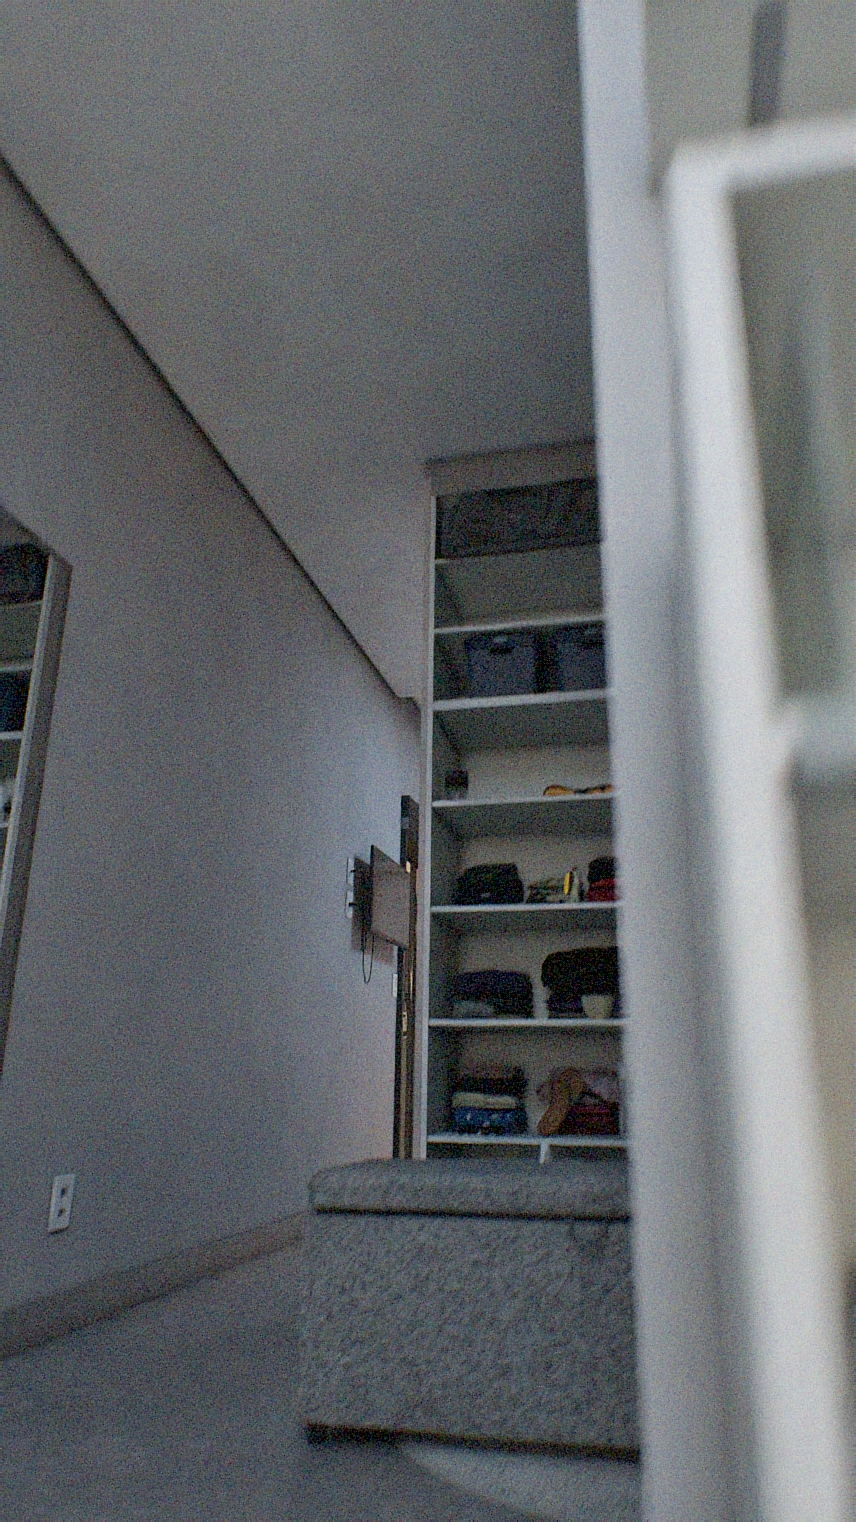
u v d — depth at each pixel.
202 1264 3.165
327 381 3.256
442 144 2.429
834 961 0.560
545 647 3.539
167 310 2.964
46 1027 2.476
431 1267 1.754
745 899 0.298
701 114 0.717
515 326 3.009
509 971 3.267
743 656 0.321
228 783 3.595
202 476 3.535
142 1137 2.883
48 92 2.314
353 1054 4.788
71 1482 1.551
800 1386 0.258
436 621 3.495
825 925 0.567
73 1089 2.570
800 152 0.376
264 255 2.762
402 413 3.406
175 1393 1.999
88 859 2.699
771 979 0.290
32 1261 2.370
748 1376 0.342
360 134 2.406
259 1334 2.473
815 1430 0.254
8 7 2.131
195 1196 3.172
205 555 3.521
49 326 2.668
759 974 0.291
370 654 5.326
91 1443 1.718
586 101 0.822
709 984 0.498
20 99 2.331
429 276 2.827
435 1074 3.089
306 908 4.288
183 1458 1.656
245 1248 3.476
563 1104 3.045
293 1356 2.279
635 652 0.664
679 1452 0.522
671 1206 0.559
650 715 0.649
